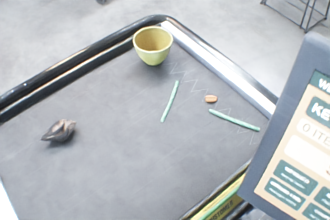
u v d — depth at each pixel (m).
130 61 0.920
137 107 0.825
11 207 0.645
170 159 0.739
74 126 0.790
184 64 0.913
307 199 0.424
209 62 0.894
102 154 0.746
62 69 0.885
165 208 0.671
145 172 0.720
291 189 0.434
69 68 0.900
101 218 0.656
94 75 0.889
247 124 0.785
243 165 0.702
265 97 0.822
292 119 0.376
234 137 0.773
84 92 0.854
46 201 0.675
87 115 0.810
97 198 0.682
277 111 0.386
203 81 0.876
